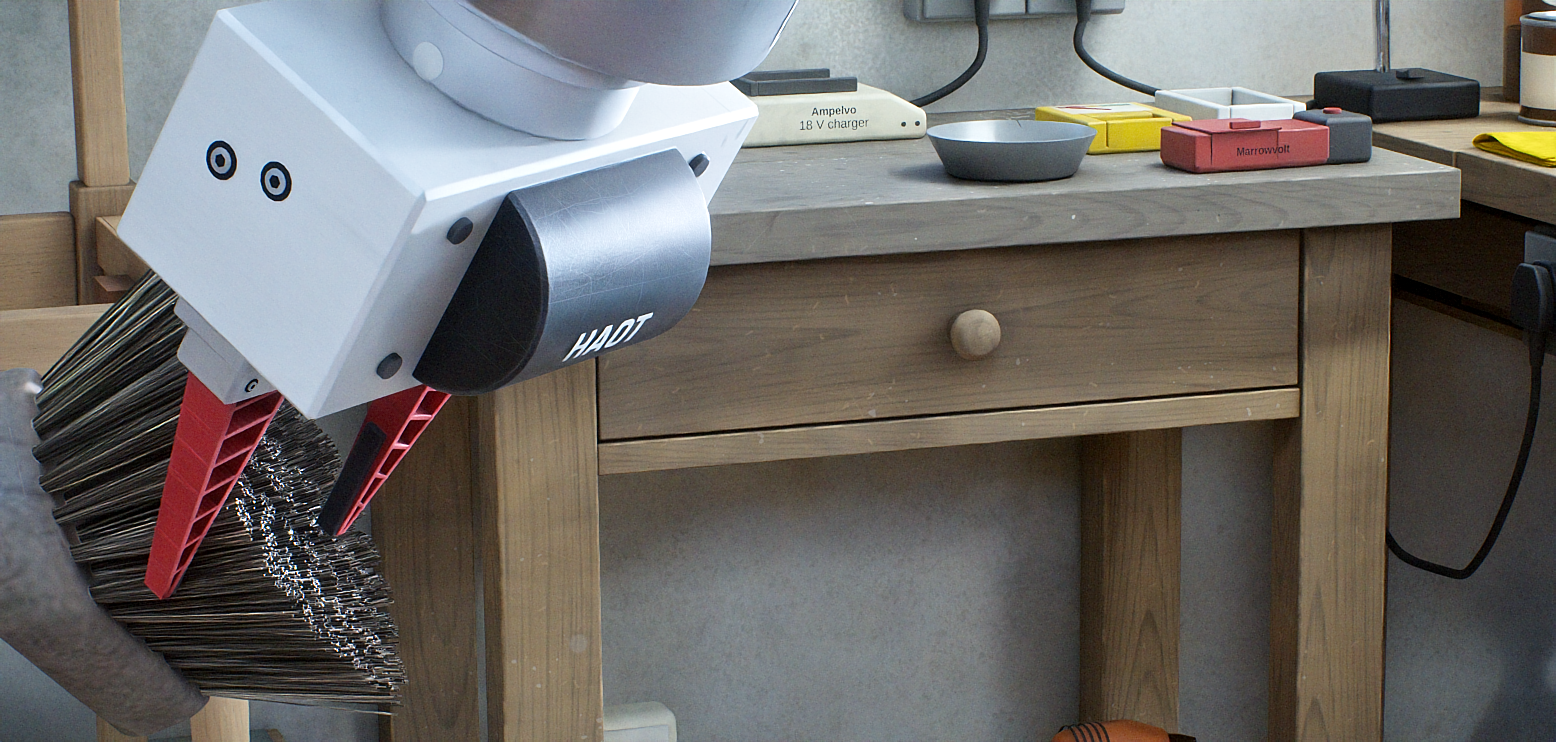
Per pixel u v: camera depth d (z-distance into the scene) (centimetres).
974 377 255.8
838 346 252.1
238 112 75.6
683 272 80.3
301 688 89.3
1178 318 260.0
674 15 73.7
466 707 285.0
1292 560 267.5
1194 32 301.5
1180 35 301.1
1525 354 317.2
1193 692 312.5
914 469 300.4
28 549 84.2
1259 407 263.4
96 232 248.6
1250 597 312.7
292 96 74.7
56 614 84.5
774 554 297.8
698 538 295.4
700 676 297.7
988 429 256.8
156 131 275.4
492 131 76.6
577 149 77.7
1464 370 315.5
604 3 73.1
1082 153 257.4
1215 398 262.1
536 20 73.3
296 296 75.7
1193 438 308.2
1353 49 306.5
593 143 78.2
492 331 77.0
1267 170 261.1
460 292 77.3
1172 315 259.8
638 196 79.0
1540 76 284.3
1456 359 315.0
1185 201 254.9
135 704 88.9
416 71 76.9
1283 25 304.0
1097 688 303.5
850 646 301.5
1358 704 270.1
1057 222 252.0
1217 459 309.2
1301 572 266.6
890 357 253.5
